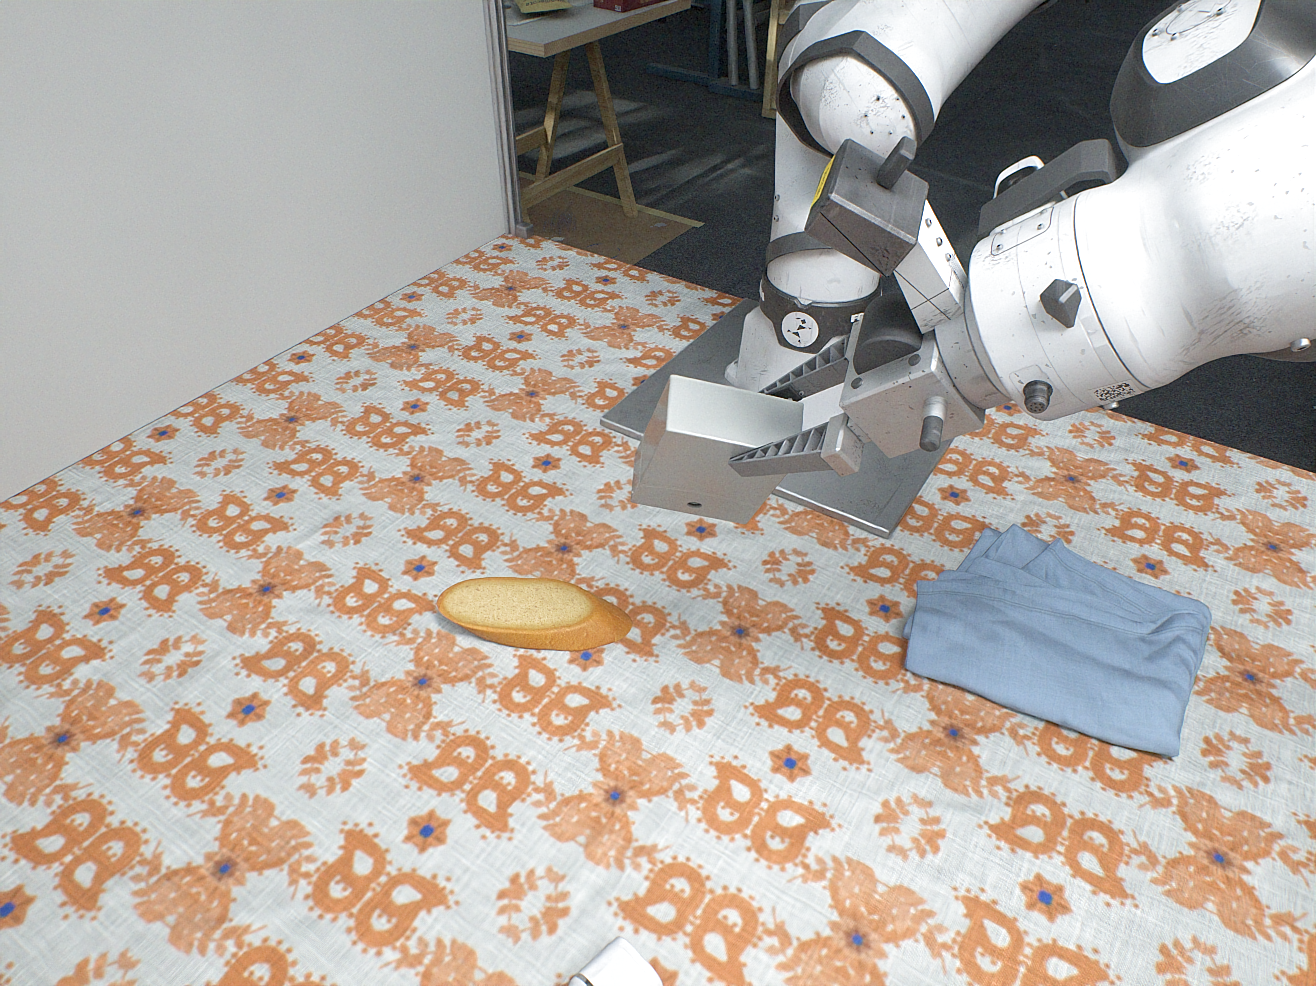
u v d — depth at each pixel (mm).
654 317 1136
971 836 605
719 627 743
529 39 2517
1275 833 610
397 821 606
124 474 882
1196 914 567
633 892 572
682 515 849
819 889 575
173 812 609
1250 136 315
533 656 717
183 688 687
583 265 1244
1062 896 574
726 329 1095
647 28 5692
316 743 652
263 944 544
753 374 952
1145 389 373
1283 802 628
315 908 561
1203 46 349
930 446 403
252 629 733
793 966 539
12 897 563
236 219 946
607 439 938
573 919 558
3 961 534
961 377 406
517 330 1106
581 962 539
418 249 1183
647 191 3664
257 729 660
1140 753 657
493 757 645
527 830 603
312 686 691
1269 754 658
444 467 898
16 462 845
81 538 812
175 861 583
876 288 880
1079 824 613
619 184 3403
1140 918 564
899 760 649
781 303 874
